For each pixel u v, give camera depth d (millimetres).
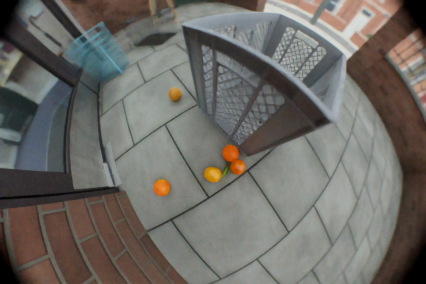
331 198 387
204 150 486
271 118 204
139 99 583
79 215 160
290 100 130
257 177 448
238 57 157
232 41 130
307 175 438
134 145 497
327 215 360
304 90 101
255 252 341
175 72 642
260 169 458
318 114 109
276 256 324
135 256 231
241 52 144
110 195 325
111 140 507
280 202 409
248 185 439
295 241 339
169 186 410
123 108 570
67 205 141
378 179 363
